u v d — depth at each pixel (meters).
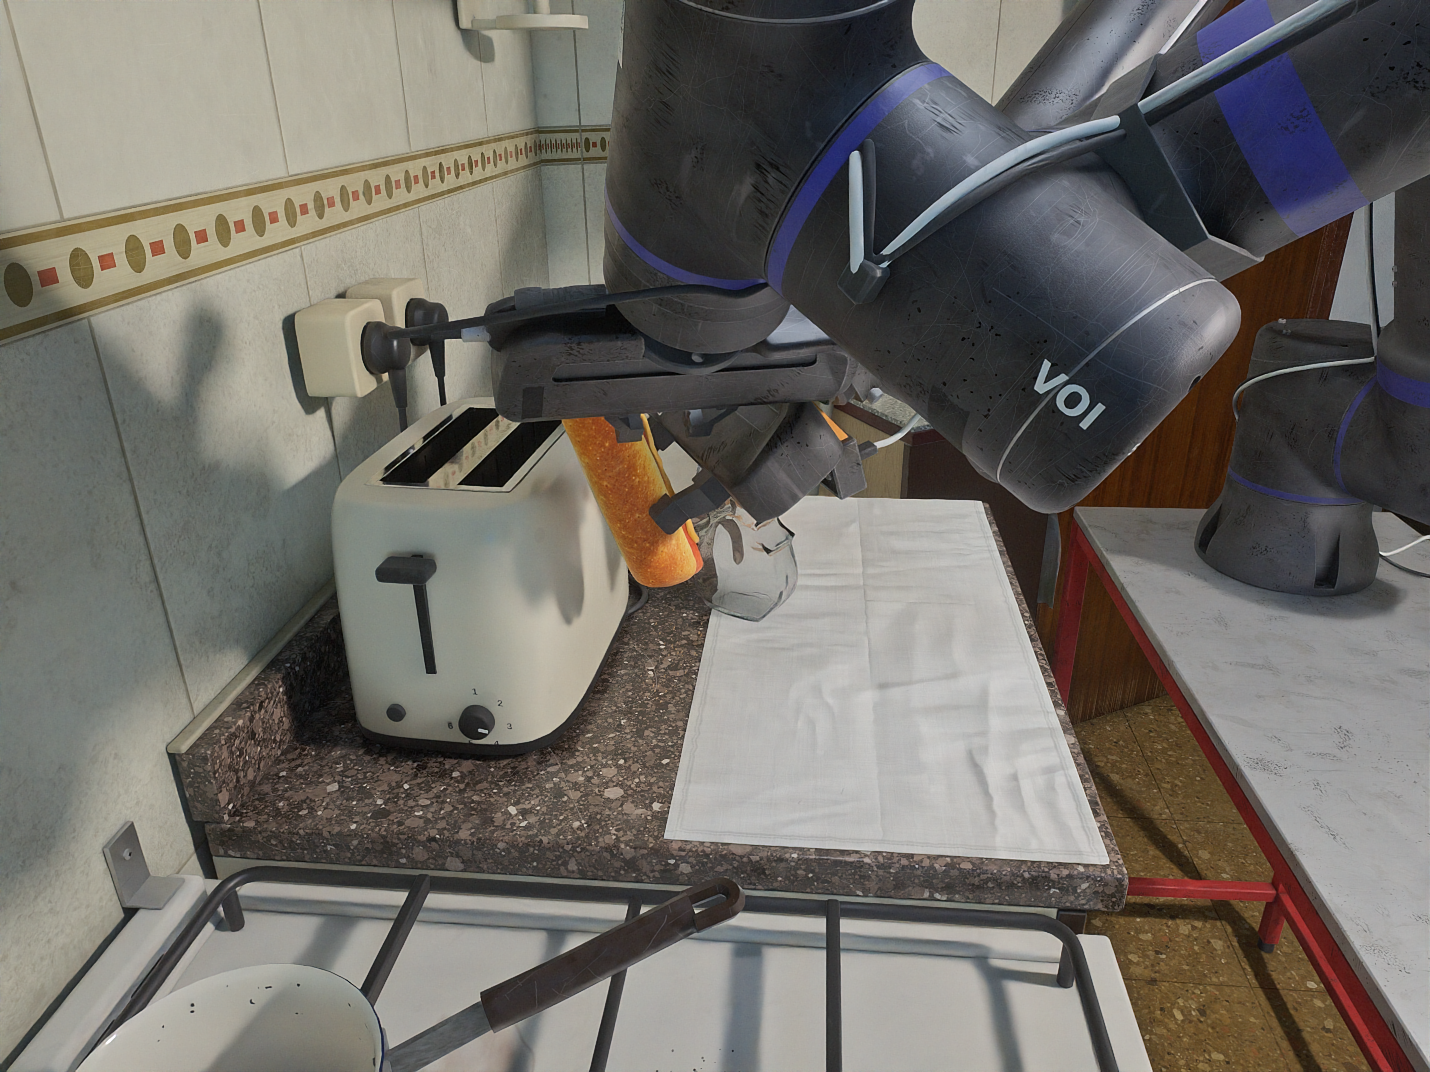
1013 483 0.359
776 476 0.598
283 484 0.774
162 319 0.625
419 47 1.008
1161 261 0.329
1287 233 0.423
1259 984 1.633
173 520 0.642
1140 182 0.384
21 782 0.524
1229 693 0.989
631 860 0.643
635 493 0.651
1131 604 1.172
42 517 0.533
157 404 0.623
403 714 0.707
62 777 0.553
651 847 0.640
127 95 0.588
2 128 0.499
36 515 0.529
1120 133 0.376
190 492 0.659
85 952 0.575
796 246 0.358
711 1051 0.557
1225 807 2.024
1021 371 0.329
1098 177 0.364
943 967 0.608
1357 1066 1.497
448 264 1.104
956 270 0.331
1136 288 0.321
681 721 0.763
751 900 0.607
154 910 0.601
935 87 0.346
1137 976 1.649
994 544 1.041
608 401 0.549
